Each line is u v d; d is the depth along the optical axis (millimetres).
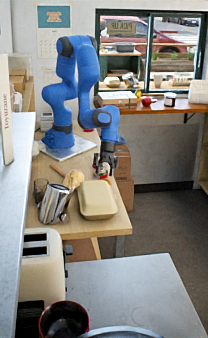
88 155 1915
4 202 510
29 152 679
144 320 921
